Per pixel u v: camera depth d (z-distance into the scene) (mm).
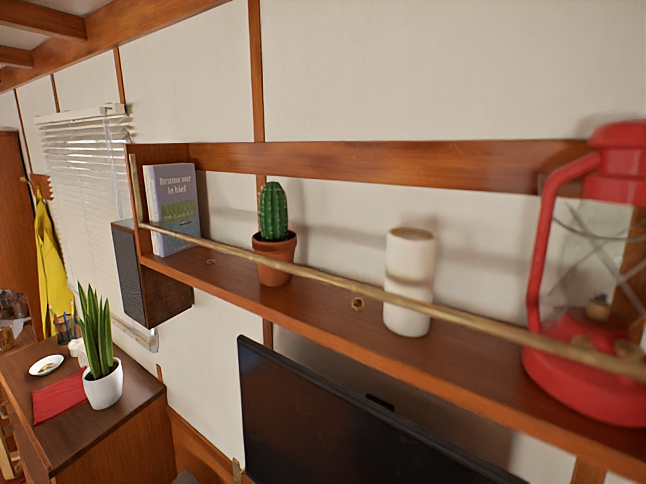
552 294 395
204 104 727
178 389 1096
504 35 375
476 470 391
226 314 834
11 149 1663
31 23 857
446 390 327
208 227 809
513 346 379
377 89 479
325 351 645
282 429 612
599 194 274
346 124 521
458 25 401
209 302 873
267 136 630
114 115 1001
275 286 540
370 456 490
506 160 386
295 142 574
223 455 978
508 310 428
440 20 412
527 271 406
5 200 1665
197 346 959
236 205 726
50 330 1722
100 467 974
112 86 973
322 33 516
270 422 631
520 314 420
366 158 496
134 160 652
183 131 796
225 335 855
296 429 586
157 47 795
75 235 1301
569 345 259
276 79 590
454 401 324
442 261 469
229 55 651
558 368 295
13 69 1473
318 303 485
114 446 1005
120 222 811
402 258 381
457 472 406
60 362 1231
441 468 419
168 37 761
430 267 382
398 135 473
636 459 245
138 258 754
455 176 424
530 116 375
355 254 558
